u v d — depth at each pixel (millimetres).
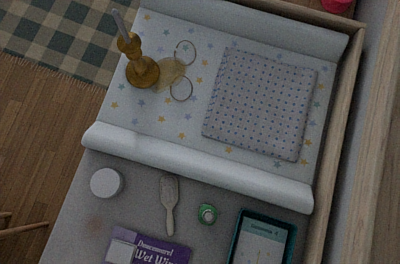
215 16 791
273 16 777
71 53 1754
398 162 301
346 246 290
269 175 718
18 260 1512
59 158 1625
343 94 740
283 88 770
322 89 780
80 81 1724
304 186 715
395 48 311
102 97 1707
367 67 749
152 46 791
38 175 1602
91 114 1684
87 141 690
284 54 798
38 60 1737
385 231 286
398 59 308
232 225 719
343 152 739
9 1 1810
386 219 288
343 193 681
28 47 1752
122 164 742
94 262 692
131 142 702
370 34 791
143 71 737
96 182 682
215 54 792
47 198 1578
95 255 696
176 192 718
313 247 660
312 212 717
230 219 722
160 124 745
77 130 1661
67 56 1749
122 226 711
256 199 734
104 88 1716
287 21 775
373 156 288
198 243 708
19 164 1612
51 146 1638
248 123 747
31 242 1531
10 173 1600
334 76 789
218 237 712
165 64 780
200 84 772
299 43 788
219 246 708
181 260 687
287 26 773
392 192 294
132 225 712
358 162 312
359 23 765
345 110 714
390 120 294
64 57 1747
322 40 774
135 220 715
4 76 1715
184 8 795
